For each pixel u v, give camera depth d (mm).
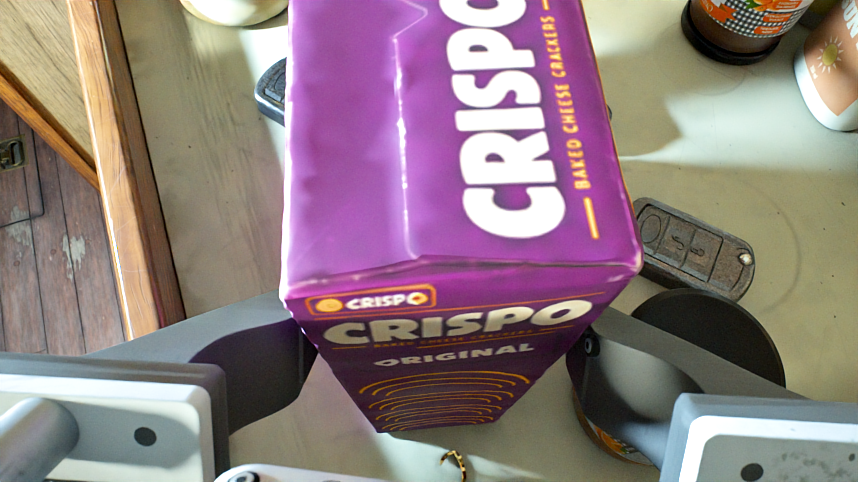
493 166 104
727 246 318
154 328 268
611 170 105
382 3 119
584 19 126
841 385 307
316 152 104
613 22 401
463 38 115
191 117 356
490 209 100
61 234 1238
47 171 1296
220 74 370
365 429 288
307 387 295
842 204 351
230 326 122
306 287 94
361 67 112
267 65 374
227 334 118
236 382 122
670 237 320
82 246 1230
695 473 77
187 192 336
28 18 751
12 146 1335
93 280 1201
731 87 383
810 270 333
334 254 96
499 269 98
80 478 79
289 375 133
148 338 114
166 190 336
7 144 1333
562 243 98
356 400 197
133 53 373
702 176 355
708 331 233
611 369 128
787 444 76
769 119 374
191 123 354
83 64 326
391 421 252
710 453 76
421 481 280
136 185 301
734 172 357
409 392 185
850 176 360
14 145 1336
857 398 305
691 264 313
